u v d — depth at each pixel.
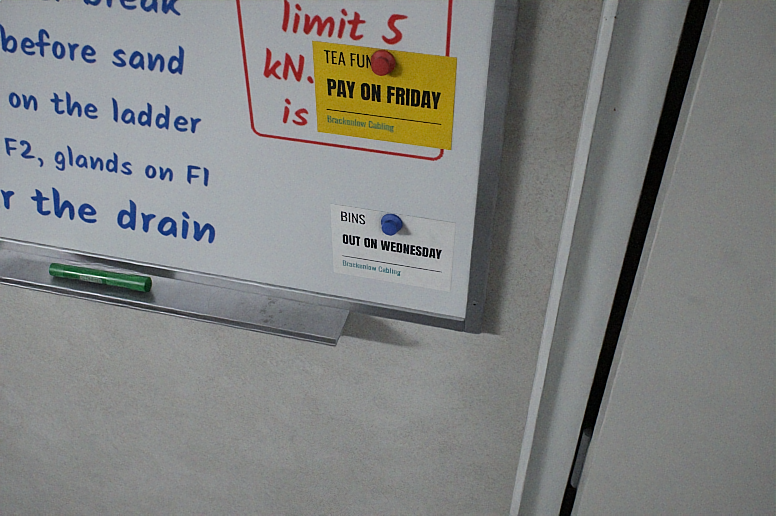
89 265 1.039
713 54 0.557
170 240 0.985
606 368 0.968
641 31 0.622
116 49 0.828
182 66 0.821
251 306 0.983
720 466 0.816
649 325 0.722
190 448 1.302
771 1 0.526
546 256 0.883
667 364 0.747
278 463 1.267
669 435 0.805
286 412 1.178
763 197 0.616
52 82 0.875
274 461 1.267
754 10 0.532
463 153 0.806
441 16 0.721
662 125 0.754
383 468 1.208
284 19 0.760
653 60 0.634
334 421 1.164
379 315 0.973
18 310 1.179
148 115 0.871
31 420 1.366
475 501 1.204
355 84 0.785
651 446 0.822
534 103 0.771
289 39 0.772
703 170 0.614
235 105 0.836
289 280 0.979
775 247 0.641
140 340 1.154
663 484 0.855
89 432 1.346
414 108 0.786
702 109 0.584
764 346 0.706
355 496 1.274
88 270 1.004
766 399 0.744
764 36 0.541
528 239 0.875
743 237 0.642
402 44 0.747
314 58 0.778
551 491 1.012
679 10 0.605
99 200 0.972
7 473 1.508
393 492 1.241
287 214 0.913
